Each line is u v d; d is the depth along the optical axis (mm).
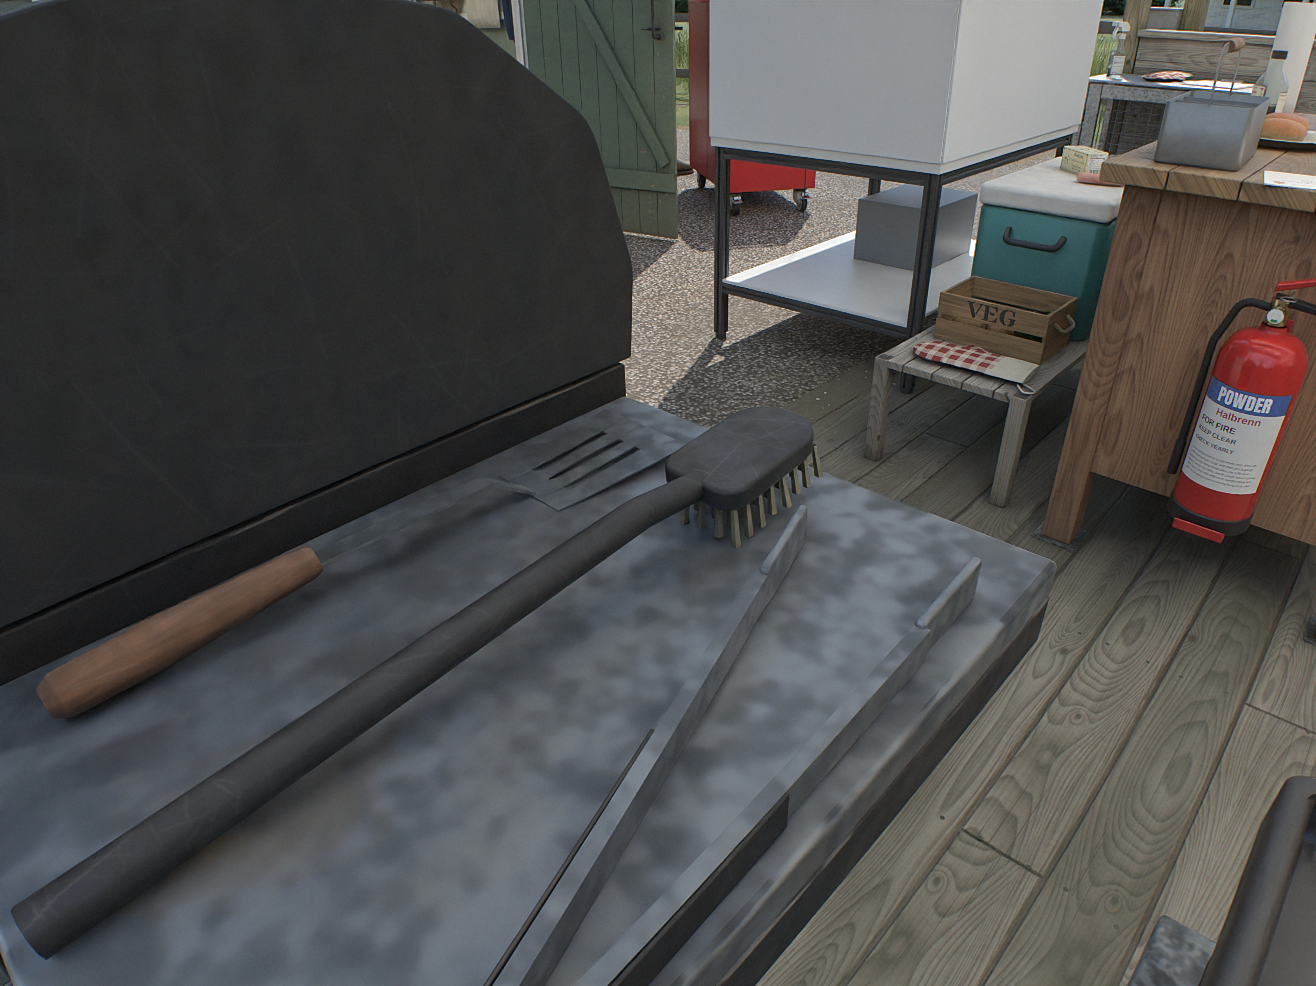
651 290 3681
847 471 2289
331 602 422
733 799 314
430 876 289
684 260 4070
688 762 330
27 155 315
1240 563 1885
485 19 5415
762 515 464
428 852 297
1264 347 1398
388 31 404
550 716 353
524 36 4313
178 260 371
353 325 447
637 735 343
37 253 329
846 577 430
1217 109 1442
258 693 367
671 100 4004
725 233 2969
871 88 2348
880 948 1152
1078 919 1174
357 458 477
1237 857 1244
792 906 303
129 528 395
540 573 378
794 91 2515
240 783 295
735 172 4685
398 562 450
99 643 398
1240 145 1444
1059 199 2134
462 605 418
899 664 344
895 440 2435
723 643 359
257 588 393
